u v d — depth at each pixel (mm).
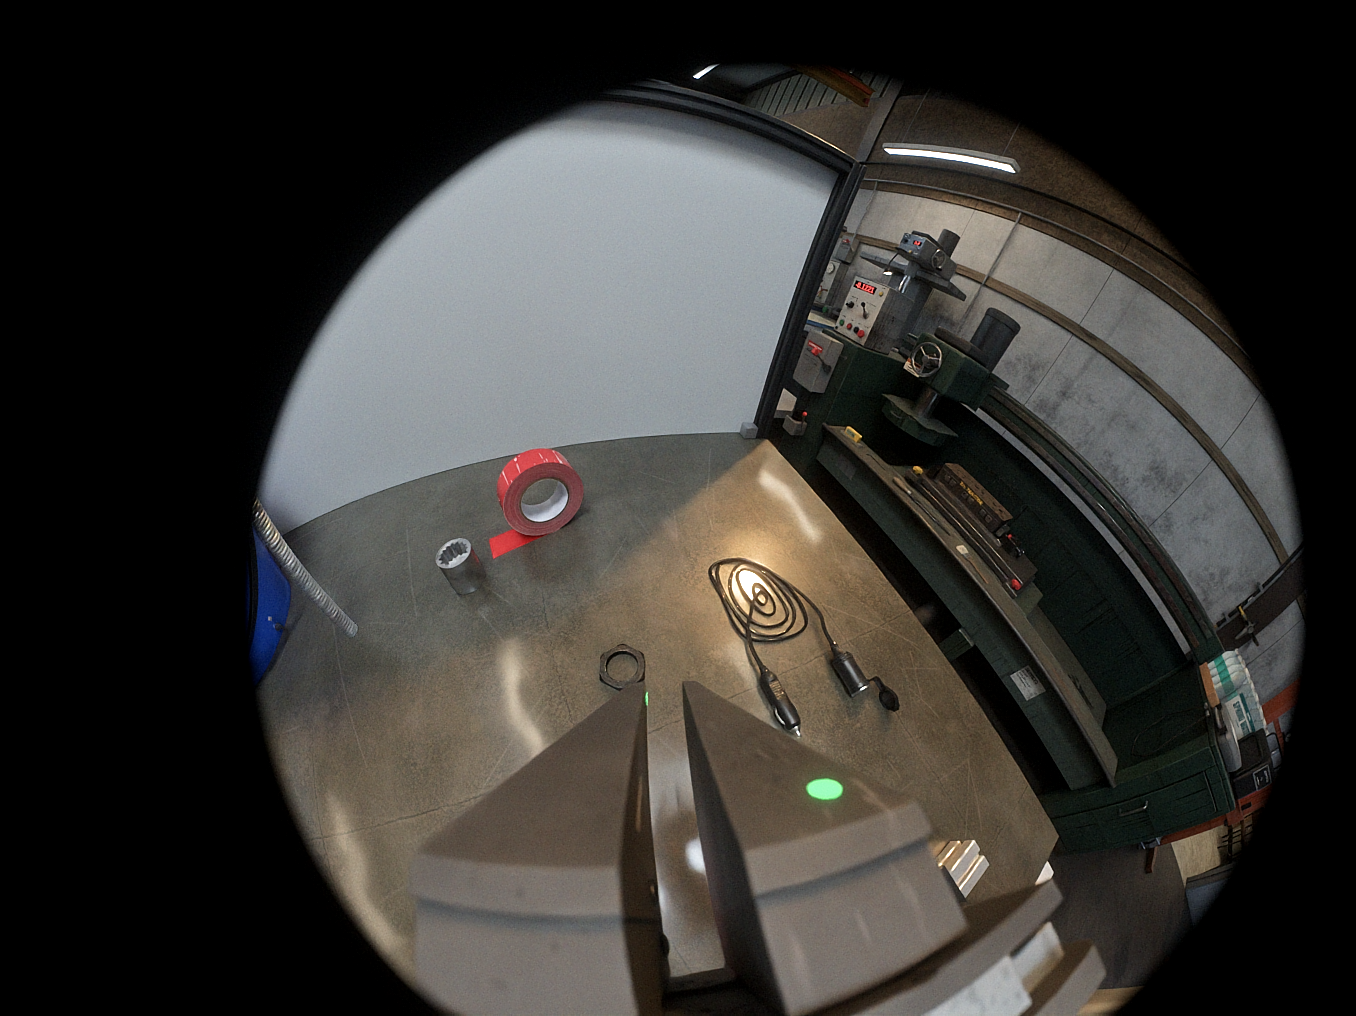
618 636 340
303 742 115
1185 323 638
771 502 564
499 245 193
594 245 266
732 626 395
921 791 338
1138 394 1129
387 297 137
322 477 209
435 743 207
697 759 71
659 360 467
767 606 429
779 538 514
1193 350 682
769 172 259
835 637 433
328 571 216
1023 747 1323
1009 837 324
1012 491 1505
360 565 247
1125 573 1105
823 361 1319
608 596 364
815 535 547
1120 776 785
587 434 504
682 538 452
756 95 1719
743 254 370
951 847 292
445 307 210
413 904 113
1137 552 958
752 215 317
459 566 269
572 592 350
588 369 414
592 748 53
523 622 309
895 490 1352
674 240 311
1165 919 734
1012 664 1151
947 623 1657
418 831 156
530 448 458
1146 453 1223
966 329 1899
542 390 396
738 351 523
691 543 452
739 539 485
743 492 557
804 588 468
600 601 357
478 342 279
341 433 202
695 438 620
